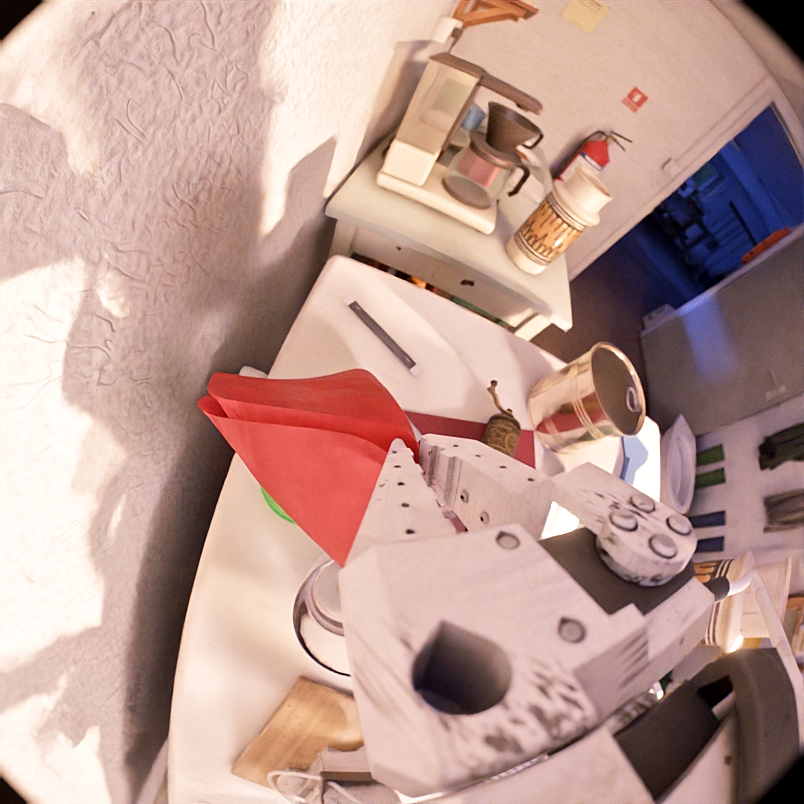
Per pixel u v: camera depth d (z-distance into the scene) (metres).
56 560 0.125
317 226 0.594
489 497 0.084
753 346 1.050
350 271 0.355
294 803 0.146
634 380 0.311
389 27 0.243
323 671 0.223
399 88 0.528
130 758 0.156
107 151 0.079
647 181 1.039
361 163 0.656
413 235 0.566
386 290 0.362
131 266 0.152
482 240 0.627
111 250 0.125
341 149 0.455
